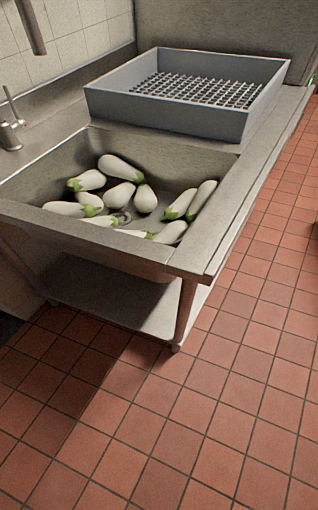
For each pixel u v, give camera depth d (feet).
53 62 2.872
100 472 3.226
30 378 3.884
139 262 1.854
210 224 1.953
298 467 3.238
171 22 3.463
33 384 3.834
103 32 3.292
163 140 2.716
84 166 3.130
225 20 3.251
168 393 3.742
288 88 3.451
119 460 3.292
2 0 2.249
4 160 2.505
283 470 3.222
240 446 3.364
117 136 2.889
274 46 3.274
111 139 2.951
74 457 3.316
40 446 3.389
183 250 1.805
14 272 3.692
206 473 3.209
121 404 3.664
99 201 2.824
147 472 3.220
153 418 3.558
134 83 3.437
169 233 2.538
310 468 3.233
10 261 3.318
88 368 3.961
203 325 4.358
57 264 4.506
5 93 2.373
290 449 3.343
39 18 2.567
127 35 3.669
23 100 2.681
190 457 3.302
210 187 2.663
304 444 3.373
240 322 4.382
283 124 2.872
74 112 3.107
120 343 4.189
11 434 3.471
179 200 2.888
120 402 3.679
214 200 2.117
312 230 5.635
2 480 3.199
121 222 2.885
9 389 3.798
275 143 2.637
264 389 3.760
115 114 2.889
